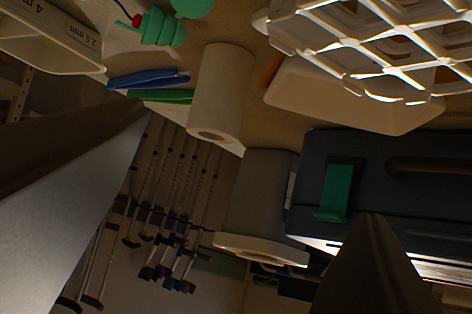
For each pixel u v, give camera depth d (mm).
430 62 279
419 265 634
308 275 3179
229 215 809
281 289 3702
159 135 3099
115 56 588
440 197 552
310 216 627
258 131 739
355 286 57
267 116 668
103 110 58
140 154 2999
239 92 488
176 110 731
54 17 493
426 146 575
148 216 3108
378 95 335
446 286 2693
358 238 64
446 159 518
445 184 553
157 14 441
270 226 767
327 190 610
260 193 789
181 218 3520
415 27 250
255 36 466
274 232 766
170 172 3450
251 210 788
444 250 536
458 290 2658
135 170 2981
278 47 295
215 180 3488
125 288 3228
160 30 444
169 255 3484
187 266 3415
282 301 3906
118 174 66
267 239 762
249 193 800
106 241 3104
